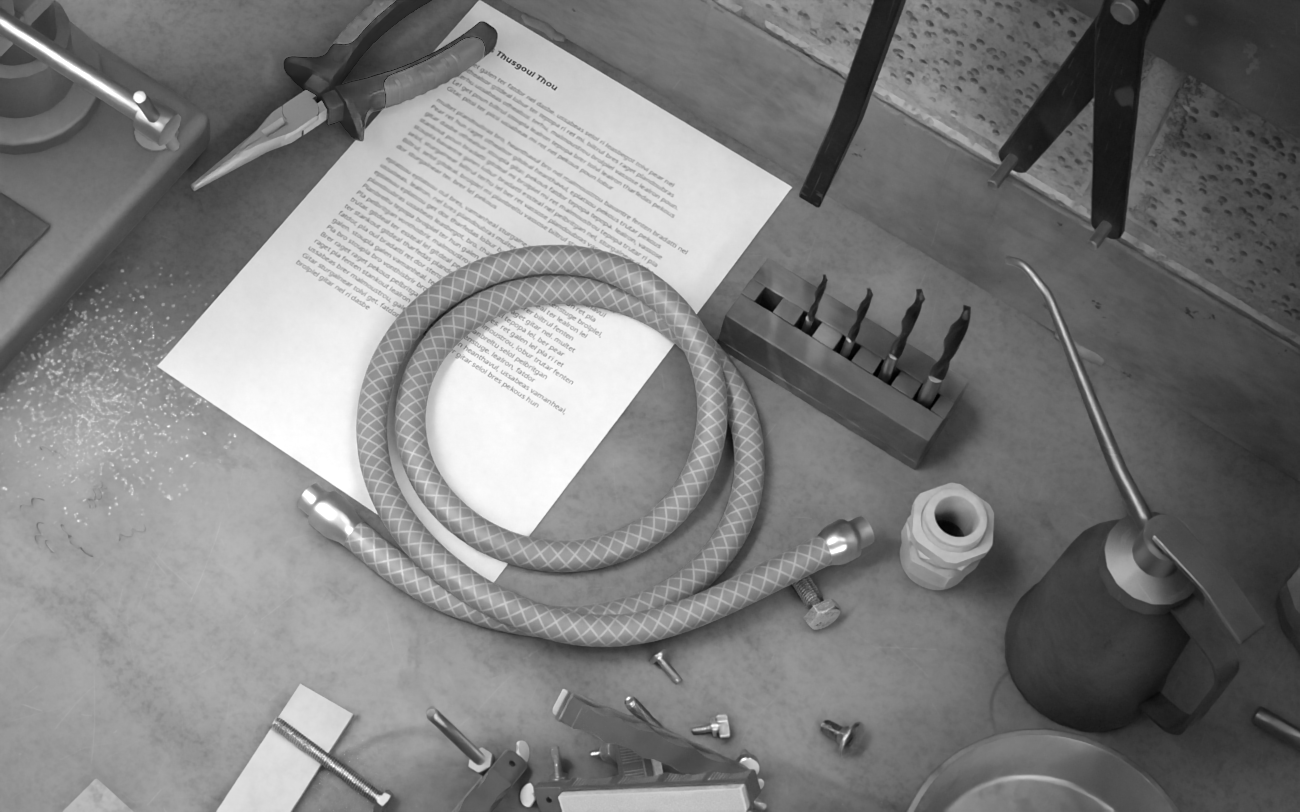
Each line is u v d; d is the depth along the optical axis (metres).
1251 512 1.331
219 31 1.466
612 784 1.198
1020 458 1.343
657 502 1.321
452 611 1.272
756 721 1.259
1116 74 1.097
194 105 1.403
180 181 1.412
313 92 1.422
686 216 1.412
